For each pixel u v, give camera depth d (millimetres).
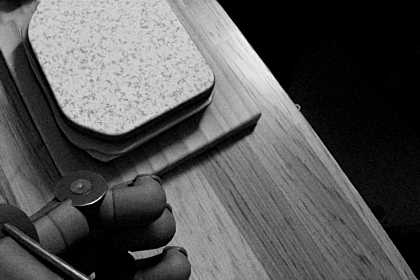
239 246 305
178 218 308
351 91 1115
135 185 143
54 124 308
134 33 305
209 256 300
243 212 314
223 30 371
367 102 1108
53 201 136
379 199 1011
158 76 294
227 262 300
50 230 125
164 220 158
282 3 1525
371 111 1099
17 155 312
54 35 298
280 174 328
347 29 1513
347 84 1122
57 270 90
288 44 1461
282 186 325
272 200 320
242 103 329
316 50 1151
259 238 308
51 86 284
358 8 1556
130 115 282
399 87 1071
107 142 286
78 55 294
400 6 1586
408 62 1001
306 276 301
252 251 304
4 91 330
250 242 307
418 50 955
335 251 310
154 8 315
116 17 309
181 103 289
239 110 326
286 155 334
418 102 1038
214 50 344
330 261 307
